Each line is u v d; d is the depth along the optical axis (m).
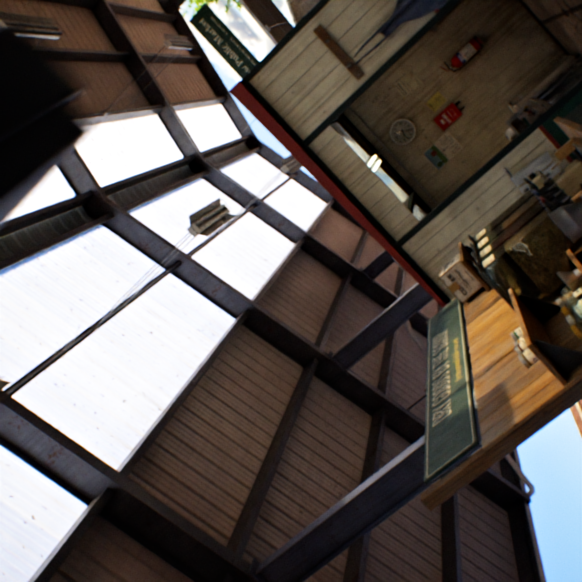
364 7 6.631
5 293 8.599
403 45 6.651
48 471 6.687
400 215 6.985
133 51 16.166
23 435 6.651
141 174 13.509
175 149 16.317
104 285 10.086
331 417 10.807
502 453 3.263
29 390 7.465
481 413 3.573
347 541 6.452
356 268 16.512
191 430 8.557
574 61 8.790
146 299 10.462
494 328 4.400
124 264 10.947
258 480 8.331
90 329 8.534
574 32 8.455
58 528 6.263
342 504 6.349
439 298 7.005
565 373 3.232
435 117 10.240
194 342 10.297
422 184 10.457
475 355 4.273
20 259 8.943
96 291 9.831
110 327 9.310
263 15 8.009
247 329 11.571
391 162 10.448
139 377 8.786
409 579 8.633
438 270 7.049
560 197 4.226
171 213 13.766
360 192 6.988
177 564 6.682
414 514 9.924
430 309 18.821
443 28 9.980
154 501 6.646
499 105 10.096
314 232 18.321
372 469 9.828
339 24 6.690
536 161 6.636
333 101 6.842
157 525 6.668
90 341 8.825
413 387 13.691
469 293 5.191
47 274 9.475
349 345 11.510
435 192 10.457
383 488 6.301
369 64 6.730
